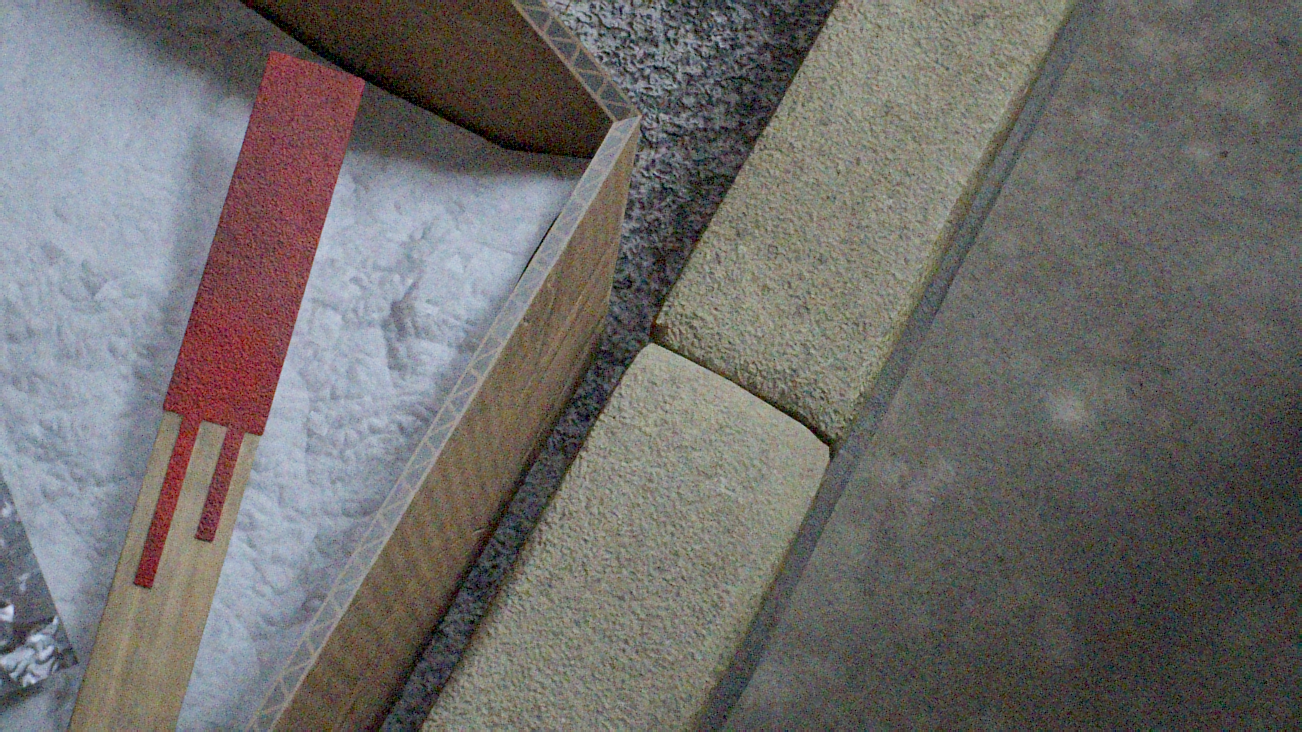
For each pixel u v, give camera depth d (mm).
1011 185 591
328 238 438
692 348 503
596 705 466
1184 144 595
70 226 412
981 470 560
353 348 421
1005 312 577
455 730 463
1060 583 549
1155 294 579
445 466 407
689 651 470
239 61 450
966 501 557
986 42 530
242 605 404
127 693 387
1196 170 592
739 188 516
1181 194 590
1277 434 564
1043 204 589
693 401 492
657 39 580
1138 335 574
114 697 386
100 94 430
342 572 379
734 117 571
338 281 427
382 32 444
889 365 564
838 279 506
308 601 406
